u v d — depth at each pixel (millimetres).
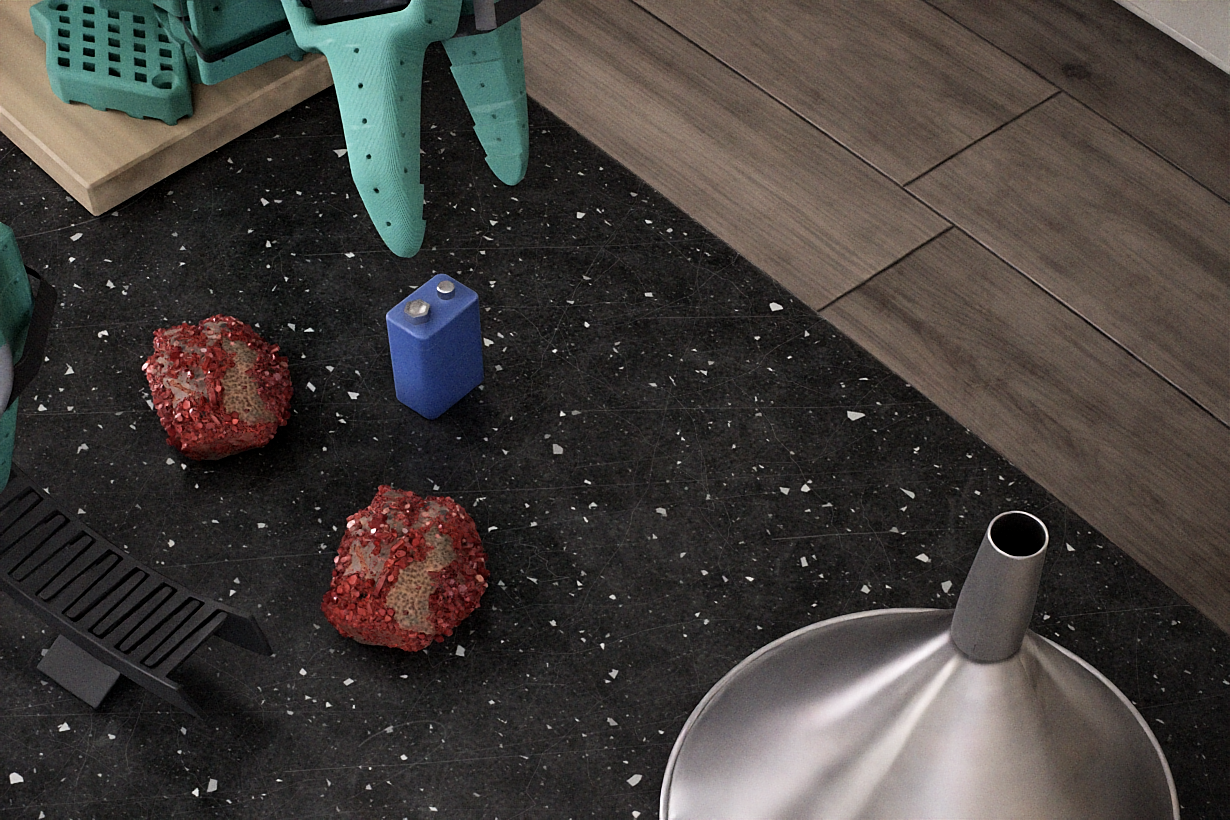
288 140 756
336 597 604
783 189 1999
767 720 550
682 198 1992
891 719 502
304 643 615
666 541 639
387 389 678
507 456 660
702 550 636
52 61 737
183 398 650
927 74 2110
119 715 598
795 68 2115
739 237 1958
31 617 620
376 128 527
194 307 702
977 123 2062
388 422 669
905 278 1923
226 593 627
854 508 646
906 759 501
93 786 582
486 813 578
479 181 741
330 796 581
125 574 589
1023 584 457
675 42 2142
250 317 699
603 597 625
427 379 651
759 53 2130
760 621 619
